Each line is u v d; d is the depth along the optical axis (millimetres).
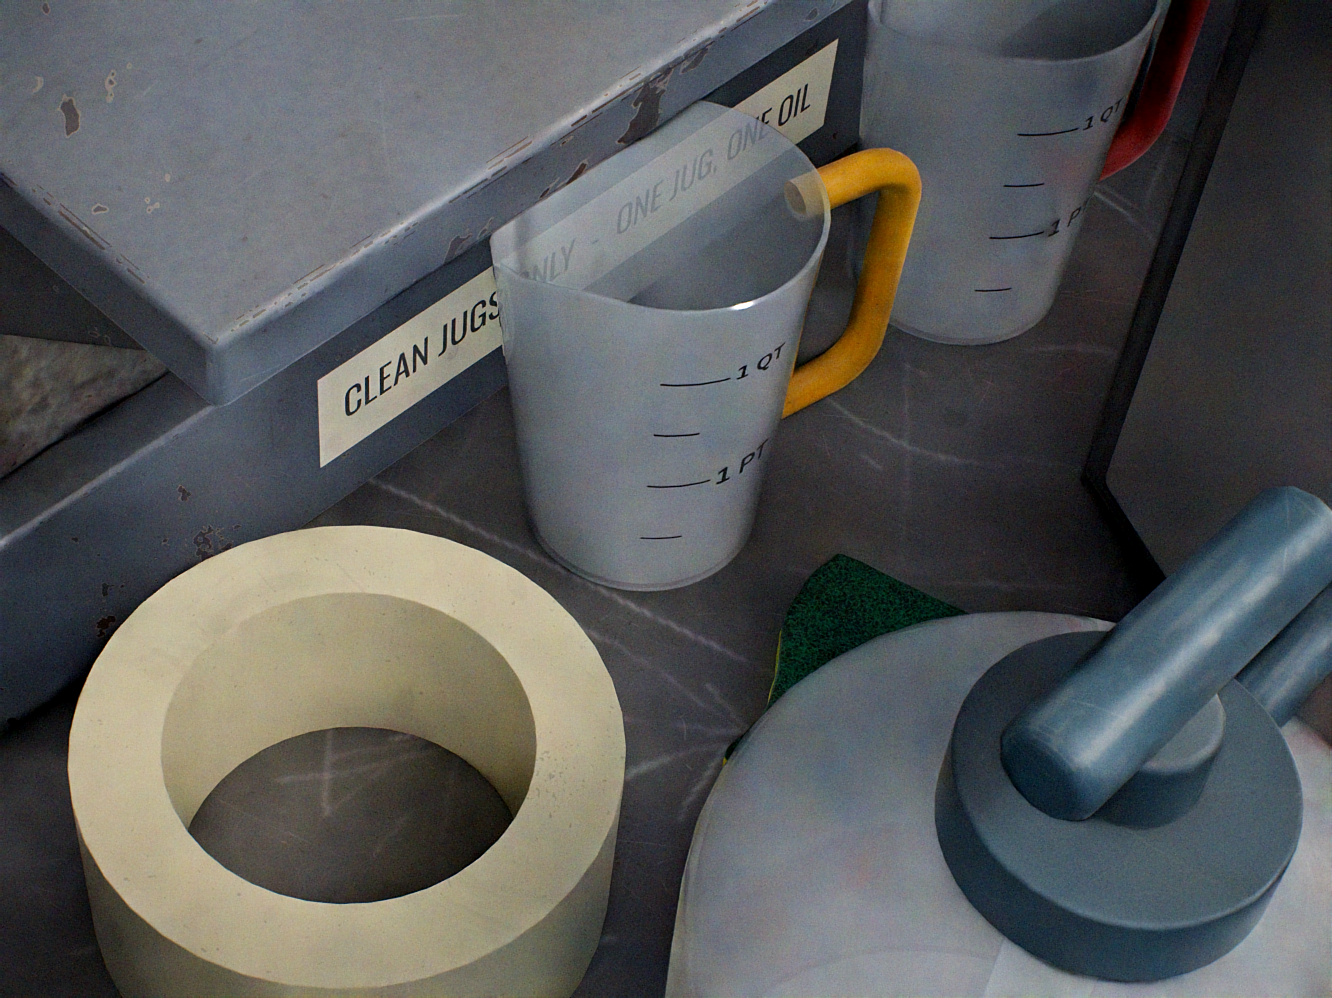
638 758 923
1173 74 1077
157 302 477
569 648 851
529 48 532
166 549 914
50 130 504
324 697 904
